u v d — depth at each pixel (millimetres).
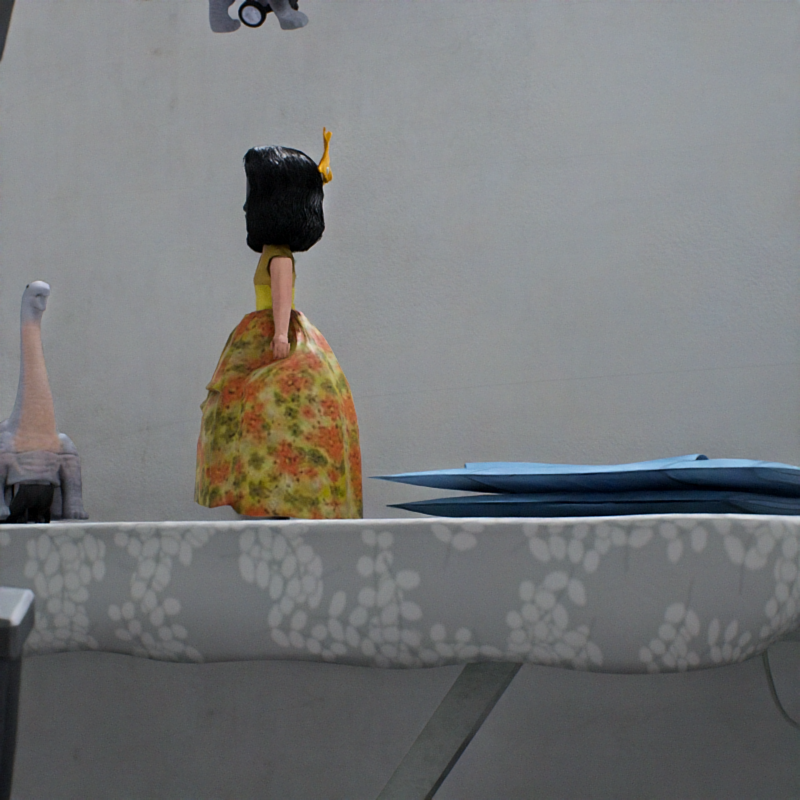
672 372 1305
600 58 1337
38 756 1475
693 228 1305
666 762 1292
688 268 1305
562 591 915
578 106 1341
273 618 975
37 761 1475
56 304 1492
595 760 1310
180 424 1445
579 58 1342
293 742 1395
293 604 970
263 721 1405
